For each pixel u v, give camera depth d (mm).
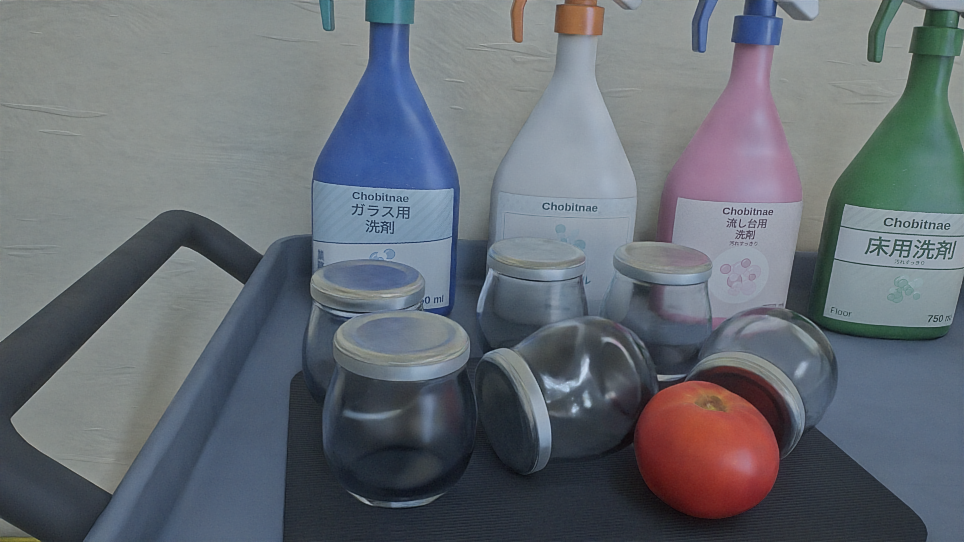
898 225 595
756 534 370
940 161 589
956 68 721
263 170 704
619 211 579
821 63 711
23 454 305
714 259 599
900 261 602
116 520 302
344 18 671
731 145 583
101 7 655
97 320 416
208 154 696
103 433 767
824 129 729
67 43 661
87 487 314
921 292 610
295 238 666
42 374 356
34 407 754
